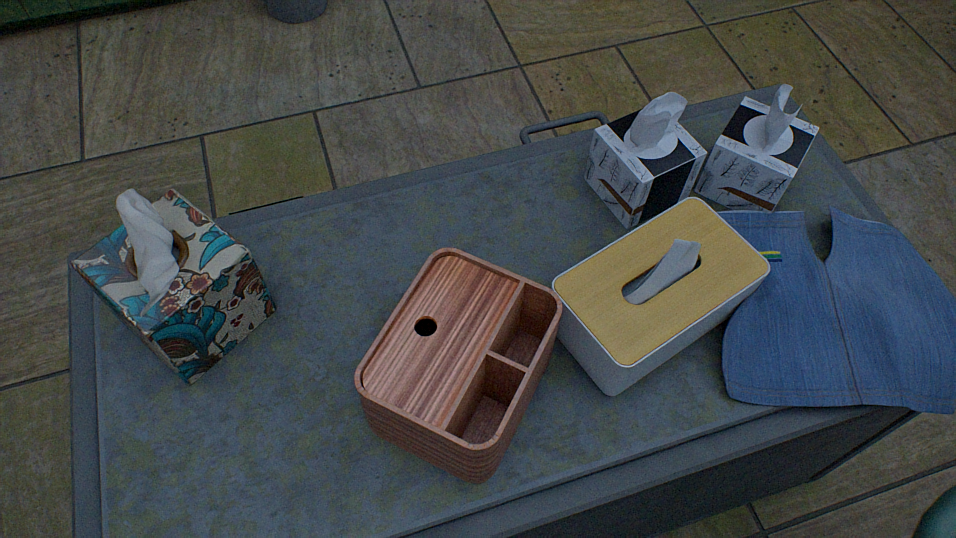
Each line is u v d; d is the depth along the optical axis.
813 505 1.351
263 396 0.857
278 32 2.068
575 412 0.852
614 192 0.986
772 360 0.889
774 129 0.889
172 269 0.765
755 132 0.959
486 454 0.716
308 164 1.794
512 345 0.889
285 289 0.939
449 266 0.822
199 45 2.032
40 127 1.851
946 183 1.791
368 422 0.814
